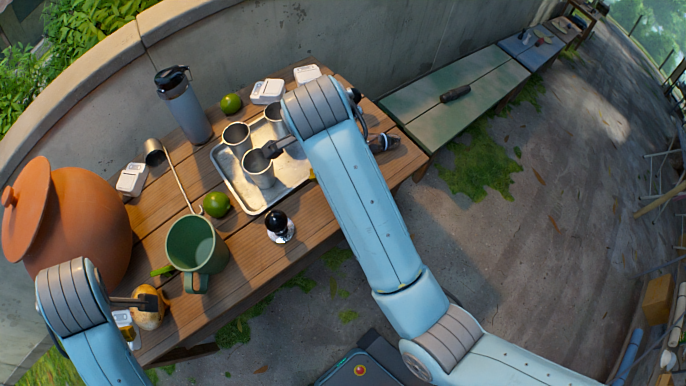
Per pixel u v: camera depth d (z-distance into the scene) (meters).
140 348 0.446
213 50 0.709
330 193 0.316
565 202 1.577
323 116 0.303
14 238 0.206
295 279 1.284
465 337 0.289
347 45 1.100
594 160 1.805
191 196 0.635
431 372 0.277
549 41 1.844
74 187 0.347
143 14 0.547
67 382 0.746
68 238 0.306
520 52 1.648
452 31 1.550
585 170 1.736
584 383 0.152
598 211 1.563
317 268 1.316
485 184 1.593
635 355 0.757
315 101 0.296
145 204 0.614
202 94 0.807
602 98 2.343
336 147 0.301
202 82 0.771
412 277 0.311
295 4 0.768
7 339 0.421
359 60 1.238
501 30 2.071
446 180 1.579
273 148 0.395
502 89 1.388
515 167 1.675
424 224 1.452
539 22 2.702
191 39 0.625
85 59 0.473
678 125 1.269
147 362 0.434
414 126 1.190
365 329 1.193
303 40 0.925
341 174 0.301
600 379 0.963
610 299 1.236
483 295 1.282
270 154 0.398
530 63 1.594
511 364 0.220
